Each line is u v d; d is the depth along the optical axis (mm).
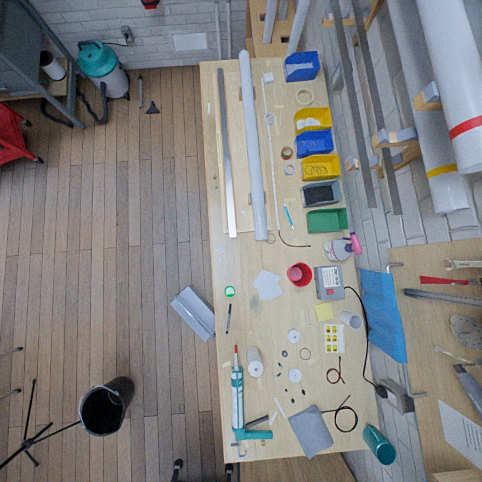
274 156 1077
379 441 820
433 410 634
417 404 694
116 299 1838
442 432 609
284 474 1199
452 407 574
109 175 2000
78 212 1947
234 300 974
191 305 1684
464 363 534
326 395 920
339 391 923
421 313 653
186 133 2068
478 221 495
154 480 1644
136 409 1716
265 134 1094
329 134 1028
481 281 483
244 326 958
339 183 980
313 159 1039
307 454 872
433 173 502
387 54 726
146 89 2135
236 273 992
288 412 909
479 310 491
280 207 1039
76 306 1827
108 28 1783
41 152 2029
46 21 1689
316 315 965
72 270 1871
